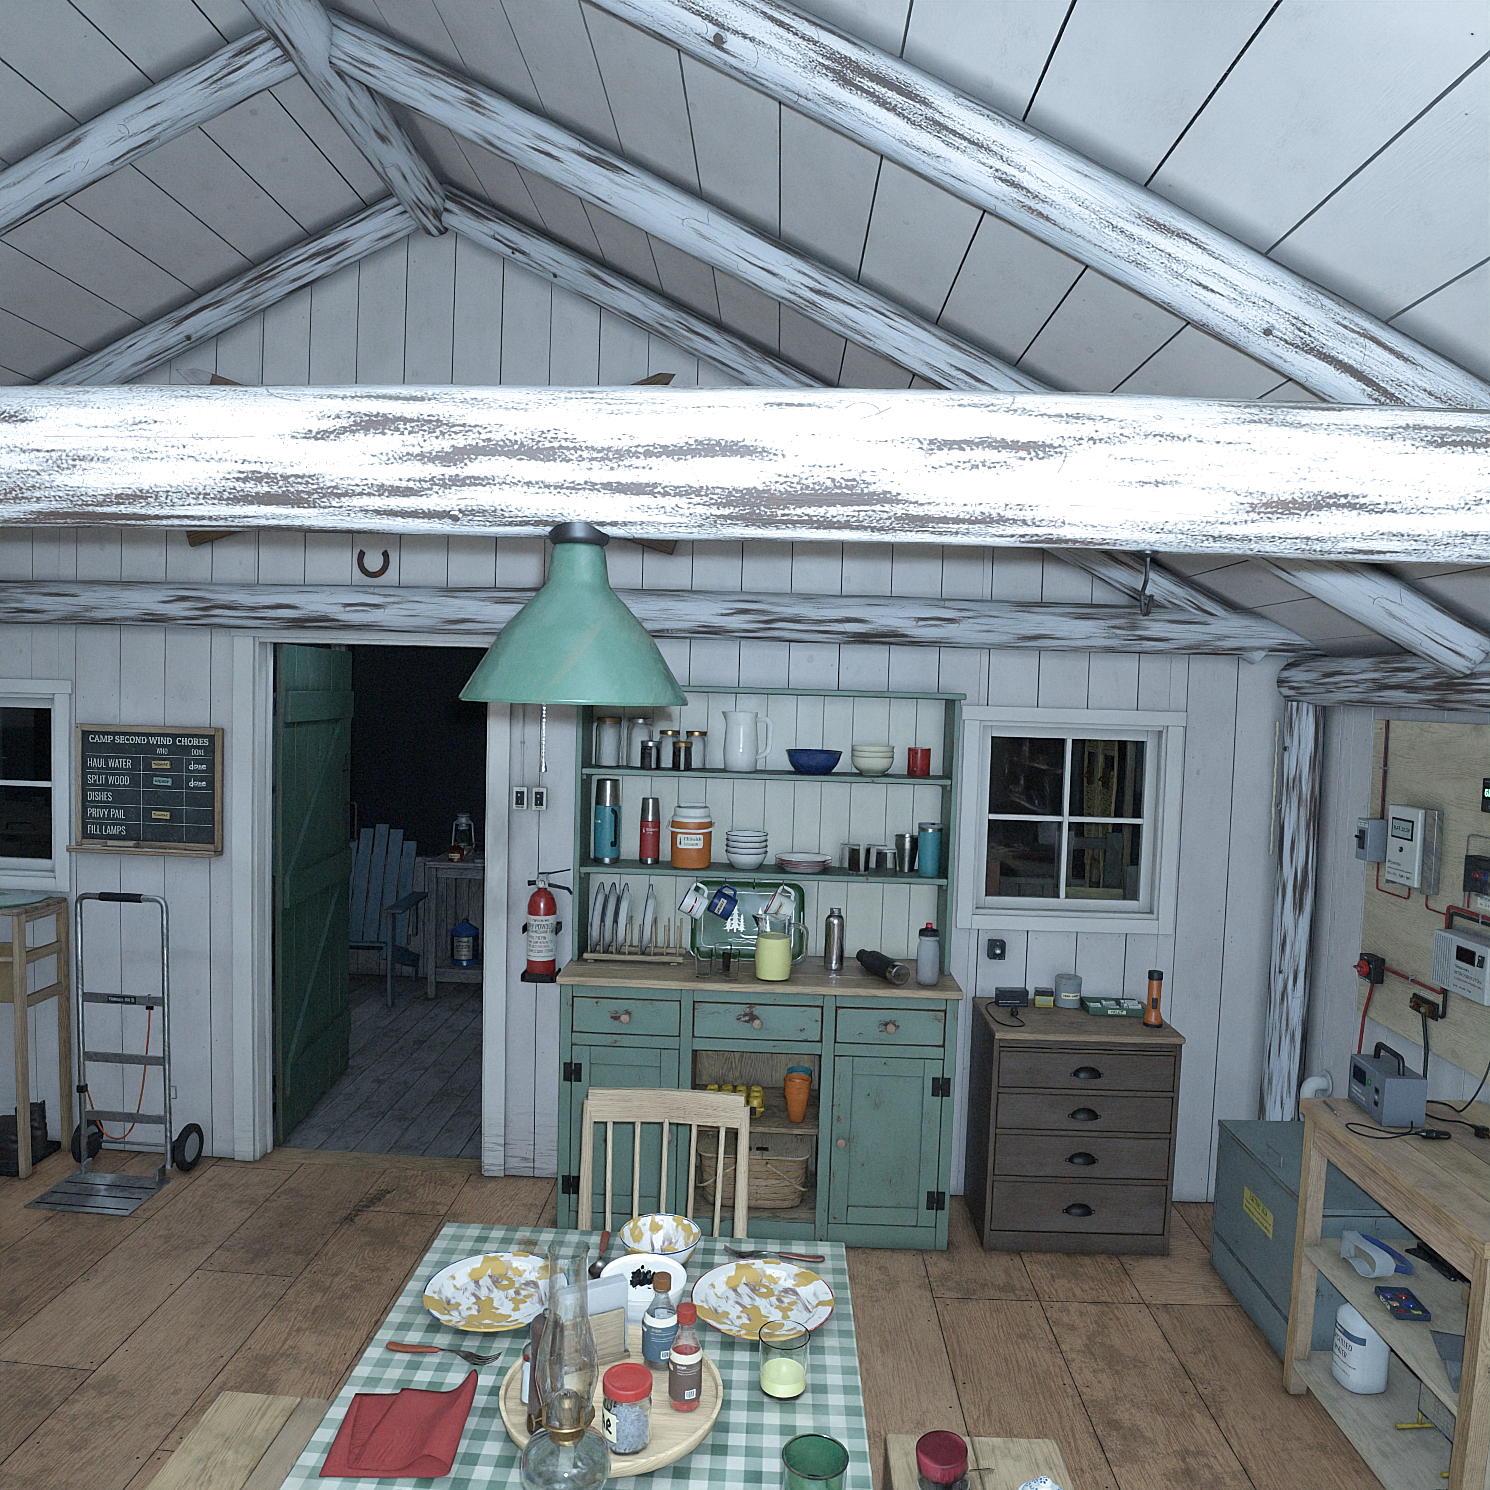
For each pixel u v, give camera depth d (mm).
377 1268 3285
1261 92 1404
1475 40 1150
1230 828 3815
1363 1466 2479
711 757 3859
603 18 2117
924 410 1148
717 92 2176
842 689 3841
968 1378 2828
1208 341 2108
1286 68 1341
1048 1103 3479
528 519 1198
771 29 1709
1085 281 2141
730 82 2111
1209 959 3836
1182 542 1180
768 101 2108
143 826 3948
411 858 6494
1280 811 3739
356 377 3864
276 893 4087
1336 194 1513
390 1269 3283
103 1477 2331
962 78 1718
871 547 3815
